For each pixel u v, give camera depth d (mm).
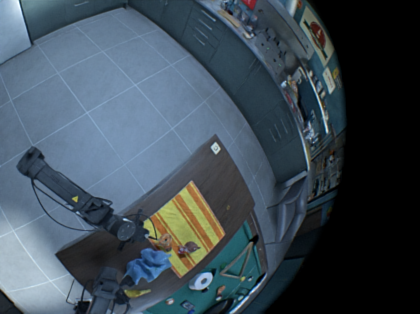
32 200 1568
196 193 793
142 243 708
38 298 1099
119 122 1881
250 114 1722
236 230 676
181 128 1857
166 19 2215
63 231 1461
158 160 1726
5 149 1758
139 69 2156
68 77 2101
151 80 2093
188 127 1862
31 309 994
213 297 497
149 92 2026
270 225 1227
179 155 1742
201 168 845
